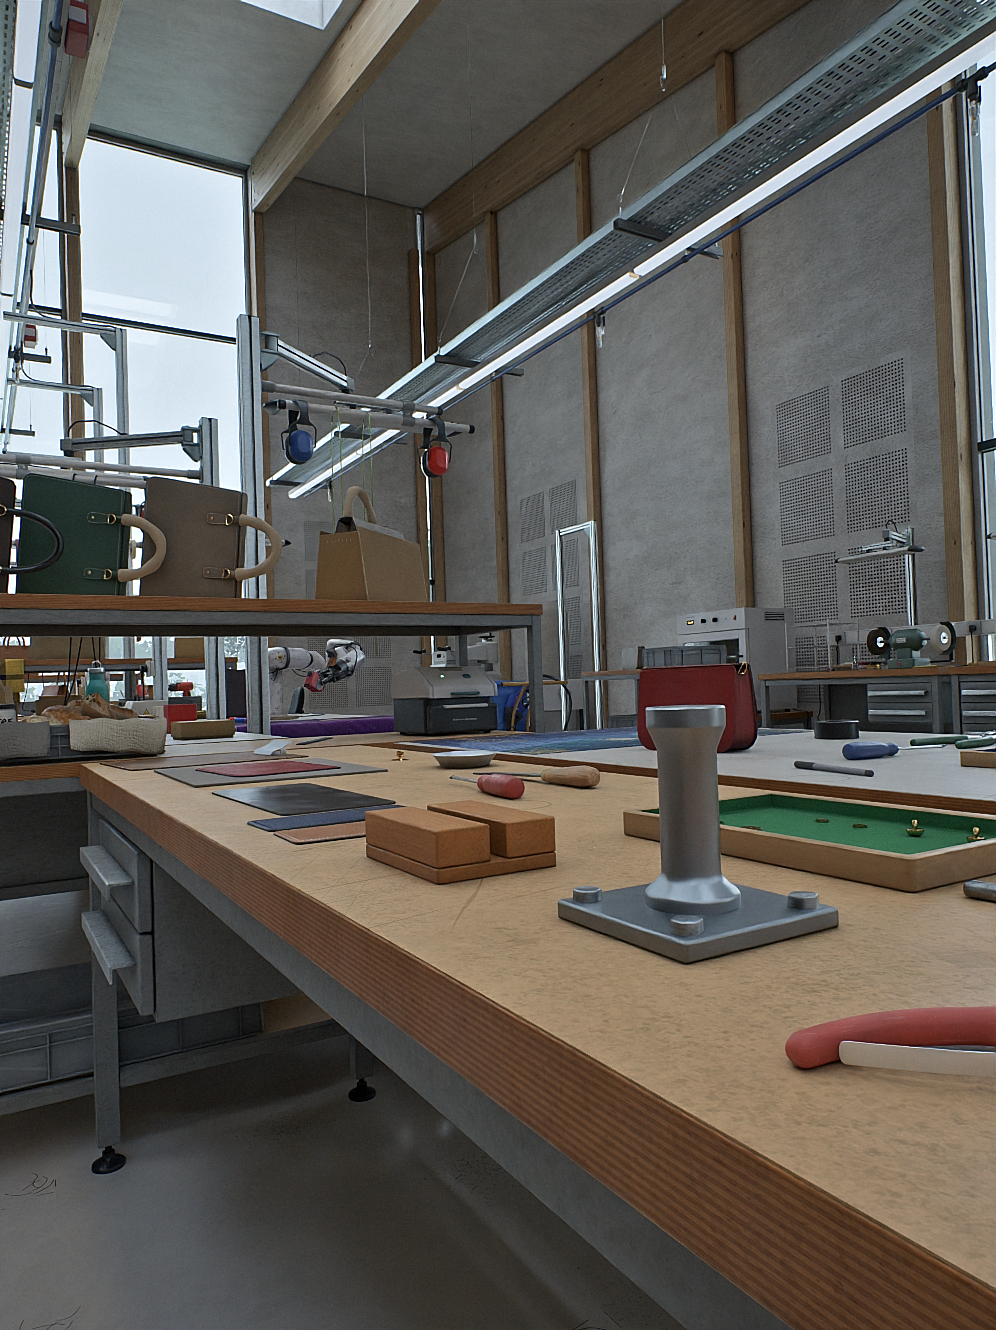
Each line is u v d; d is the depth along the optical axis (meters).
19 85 3.345
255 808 0.965
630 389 8.390
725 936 0.399
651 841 0.688
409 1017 0.419
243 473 2.852
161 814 0.972
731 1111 0.256
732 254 7.120
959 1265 0.186
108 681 6.200
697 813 0.442
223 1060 1.793
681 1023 0.323
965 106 5.618
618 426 8.556
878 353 6.101
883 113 3.472
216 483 3.367
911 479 5.906
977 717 4.708
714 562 7.485
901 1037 0.289
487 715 2.328
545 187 9.550
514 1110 0.338
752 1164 0.234
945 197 5.563
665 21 7.672
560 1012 0.337
